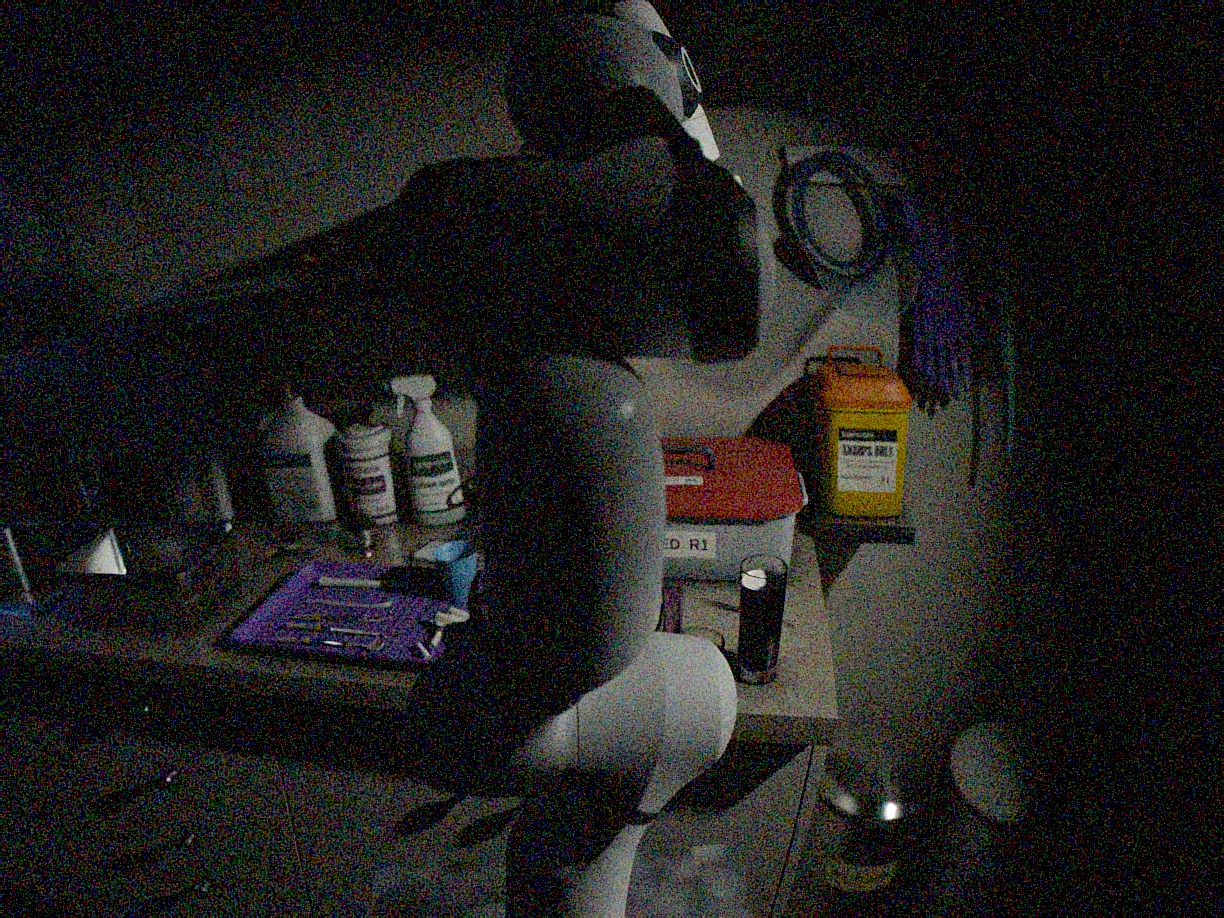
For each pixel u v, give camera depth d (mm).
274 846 1394
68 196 1714
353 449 1460
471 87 1146
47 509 2157
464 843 1145
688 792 885
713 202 300
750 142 905
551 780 527
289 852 1379
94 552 1547
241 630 1256
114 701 1458
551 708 468
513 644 461
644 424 345
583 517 365
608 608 400
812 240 897
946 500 908
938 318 782
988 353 756
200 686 1256
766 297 309
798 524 1048
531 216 356
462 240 385
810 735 714
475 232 379
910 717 1079
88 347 1883
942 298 762
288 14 1250
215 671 1223
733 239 296
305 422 1536
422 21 1124
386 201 1342
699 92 530
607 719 499
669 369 1176
